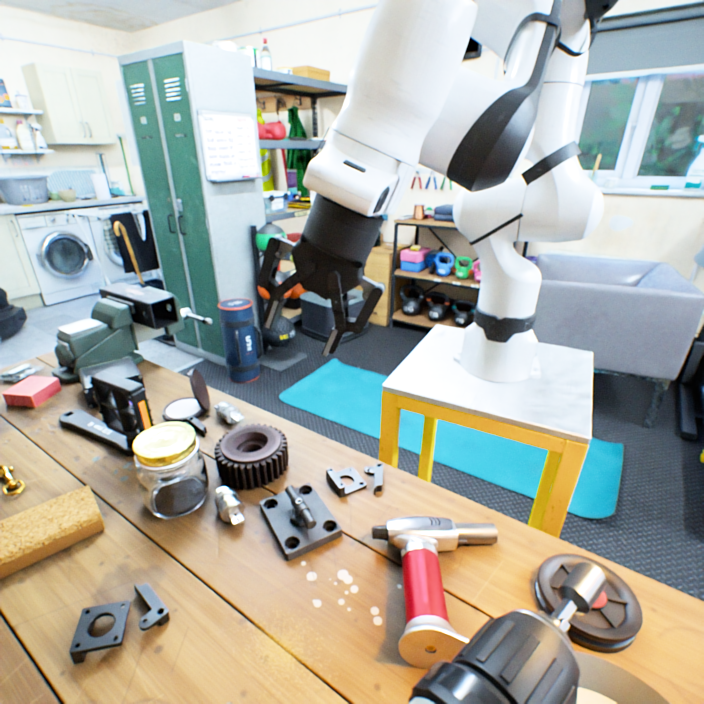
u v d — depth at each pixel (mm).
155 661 371
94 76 4081
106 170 4663
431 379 884
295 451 630
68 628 398
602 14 587
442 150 419
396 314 3441
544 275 2601
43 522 476
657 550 1505
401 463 1942
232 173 2402
